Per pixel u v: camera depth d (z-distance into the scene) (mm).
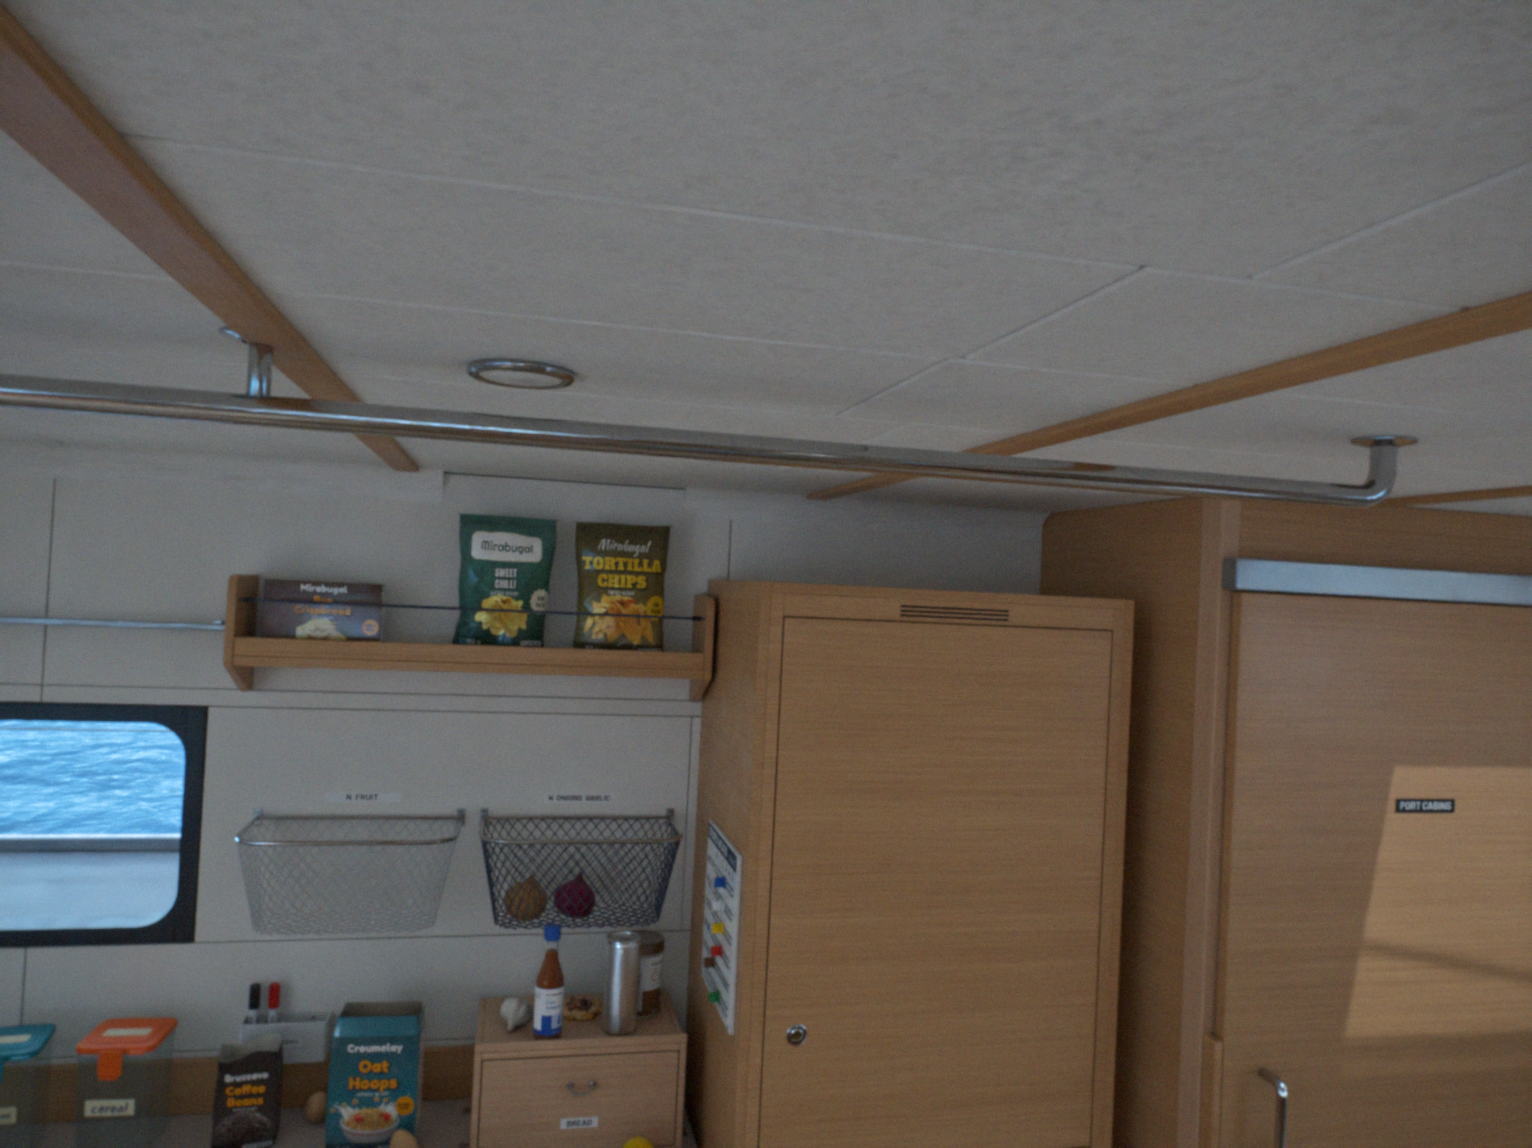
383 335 824
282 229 575
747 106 401
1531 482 1346
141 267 664
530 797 1959
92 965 1795
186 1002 1827
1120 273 580
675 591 2022
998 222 511
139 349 927
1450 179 436
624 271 622
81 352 954
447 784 1926
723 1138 1644
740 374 907
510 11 342
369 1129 1717
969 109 394
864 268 594
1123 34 337
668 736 2017
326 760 1880
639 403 1080
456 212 535
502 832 1947
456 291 685
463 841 1932
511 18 346
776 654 1593
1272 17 324
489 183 496
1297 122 392
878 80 376
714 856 1788
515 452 1562
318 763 1877
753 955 1582
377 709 1906
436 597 1924
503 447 1508
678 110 407
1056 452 1285
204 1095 1817
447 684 1927
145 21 359
